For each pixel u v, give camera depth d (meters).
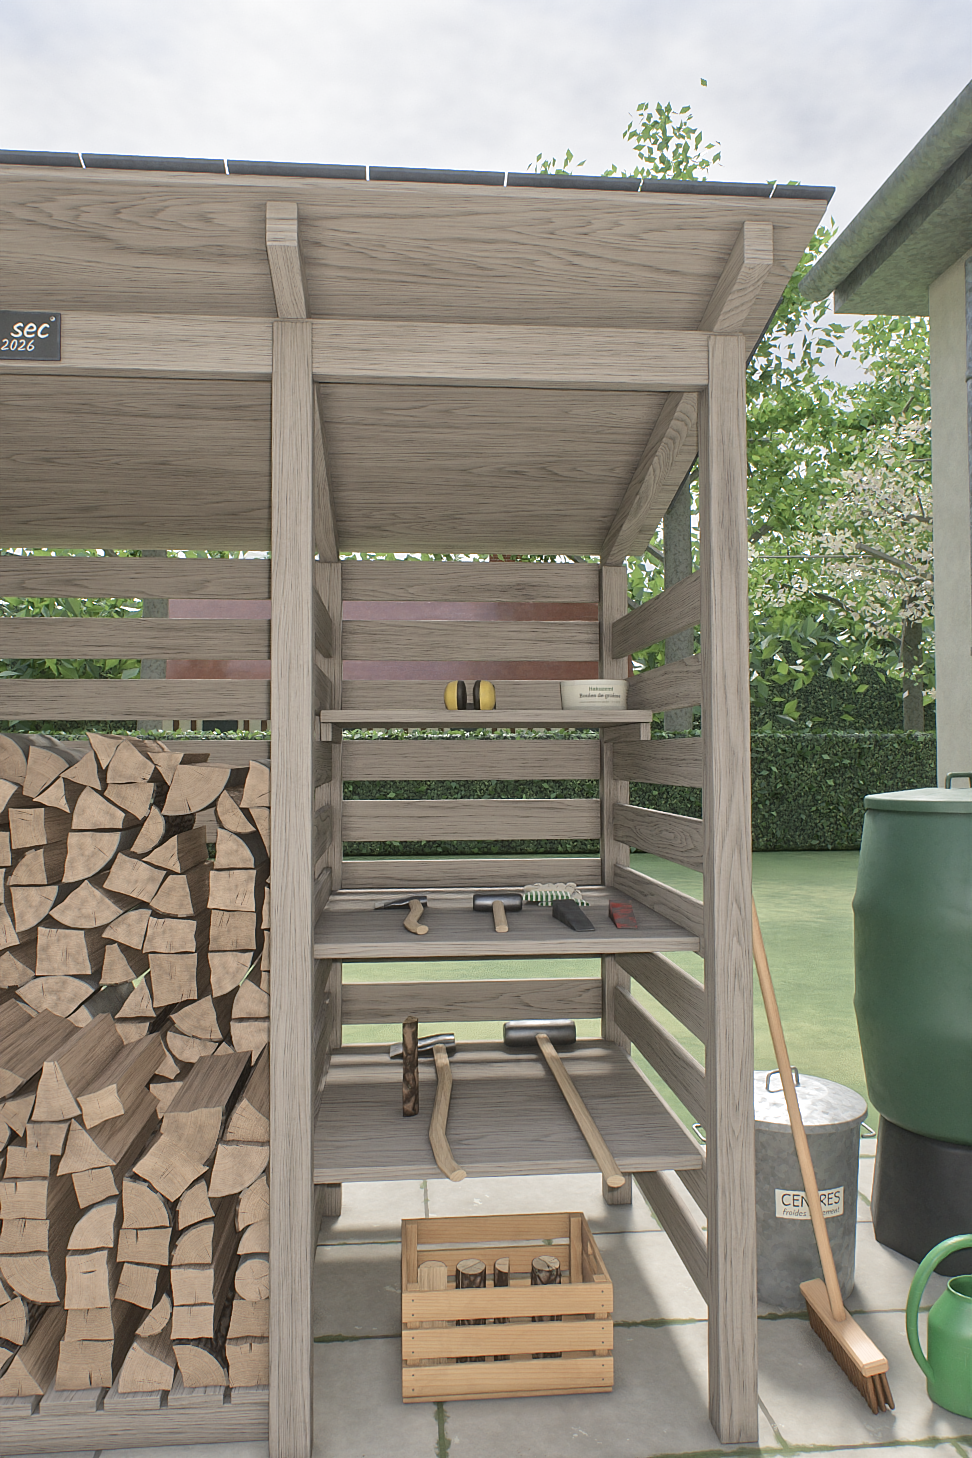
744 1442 1.730
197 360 1.717
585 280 1.756
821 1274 2.153
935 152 2.585
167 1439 1.728
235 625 2.661
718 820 1.761
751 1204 1.744
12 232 1.619
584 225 1.633
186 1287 1.750
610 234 1.654
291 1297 1.675
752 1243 1.742
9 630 2.613
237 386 2.026
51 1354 1.803
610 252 1.693
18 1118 1.728
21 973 2.149
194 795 2.184
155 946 2.166
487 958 2.687
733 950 1.756
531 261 1.709
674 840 2.094
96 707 2.624
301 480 1.720
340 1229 2.522
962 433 3.019
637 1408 1.825
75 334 1.701
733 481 1.783
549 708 2.723
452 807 2.692
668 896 2.141
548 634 2.729
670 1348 2.009
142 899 2.177
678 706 2.063
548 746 2.719
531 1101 2.200
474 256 1.694
